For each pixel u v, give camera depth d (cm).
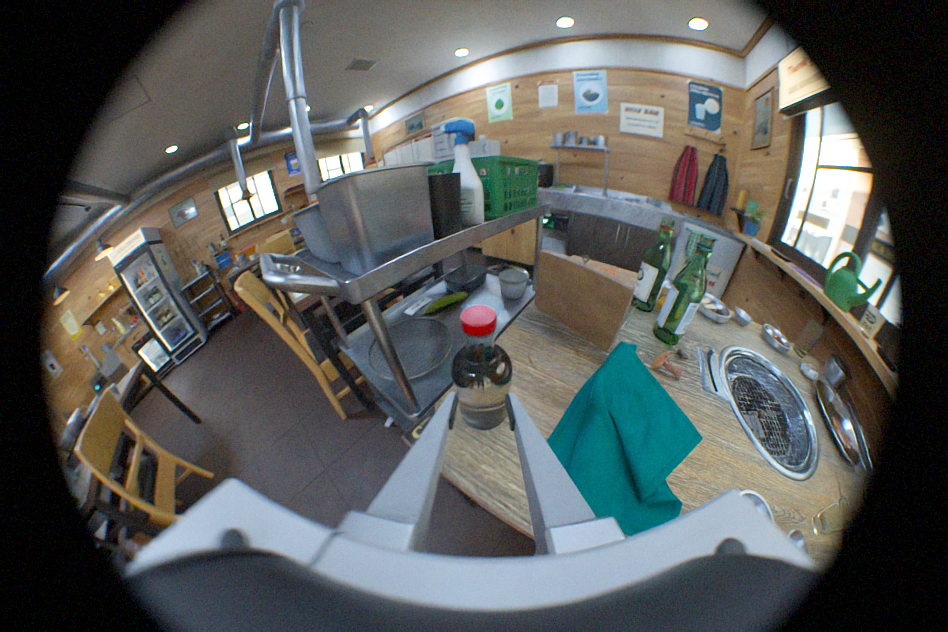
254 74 54.7
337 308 112.8
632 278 53.3
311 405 108.3
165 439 62.3
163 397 95.8
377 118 278.0
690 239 103.9
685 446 17.7
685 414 21.2
